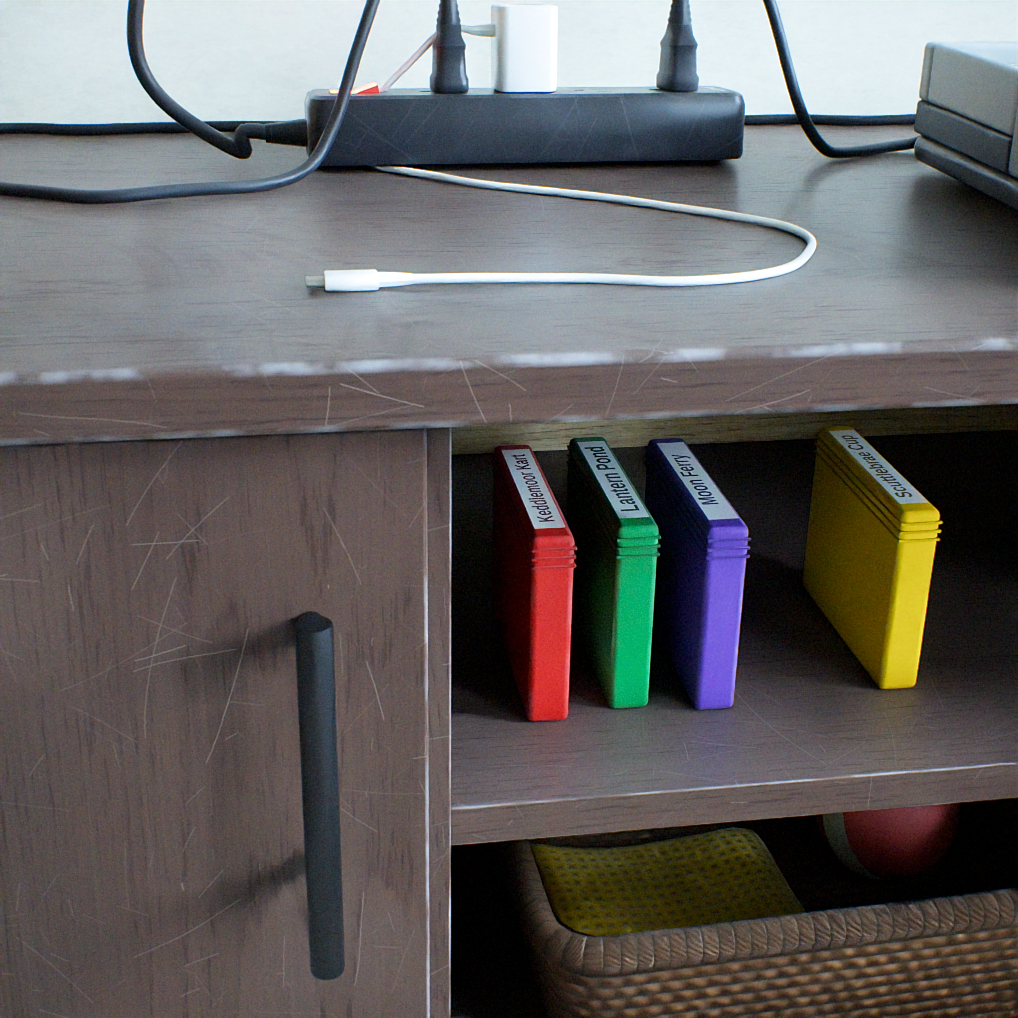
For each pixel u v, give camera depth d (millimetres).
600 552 658
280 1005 574
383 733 533
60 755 516
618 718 652
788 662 699
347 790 540
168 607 500
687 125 740
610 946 658
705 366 483
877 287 553
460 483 887
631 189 702
